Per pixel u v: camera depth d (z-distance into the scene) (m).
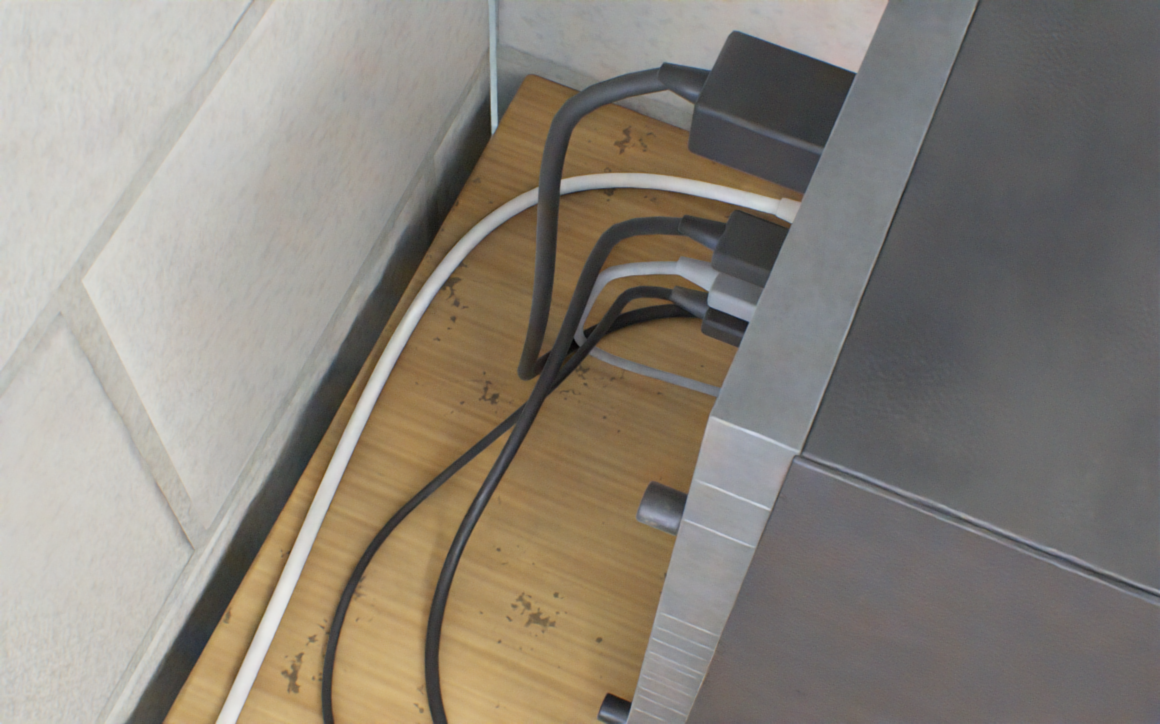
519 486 0.680
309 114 0.588
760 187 0.761
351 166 0.654
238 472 0.664
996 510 0.305
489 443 0.666
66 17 0.402
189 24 0.468
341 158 0.639
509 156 0.762
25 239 0.424
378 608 0.651
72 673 0.573
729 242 0.485
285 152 0.579
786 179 0.401
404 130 0.704
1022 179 0.343
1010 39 0.361
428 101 0.722
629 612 0.656
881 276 0.329
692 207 0.753
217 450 0.630
